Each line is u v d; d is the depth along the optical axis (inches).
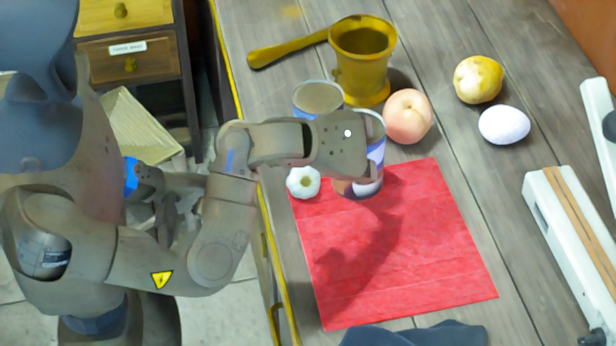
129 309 52.67
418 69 61.96
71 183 41.03
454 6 66.98
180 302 89.13
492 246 51.31
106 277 40.23
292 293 48.98
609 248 48.52
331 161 44.38
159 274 40.77
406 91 55.77
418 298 48.60
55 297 45.69
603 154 44.39
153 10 86.75
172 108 103.45
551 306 48.44
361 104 59.00
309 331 47.30
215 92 97.58
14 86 41.10
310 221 52.31
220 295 89.76
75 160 41.73
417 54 63.08
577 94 60.30
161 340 60.73
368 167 46.96
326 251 50.79
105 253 39.52
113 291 47.03
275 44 63.77
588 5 61.92
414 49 63.46
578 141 57.21
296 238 51.64
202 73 113.06
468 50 63.42
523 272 50.02
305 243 51.18
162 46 89.83
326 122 44.64
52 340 85.89
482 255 50.86
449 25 65.38
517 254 50.90
